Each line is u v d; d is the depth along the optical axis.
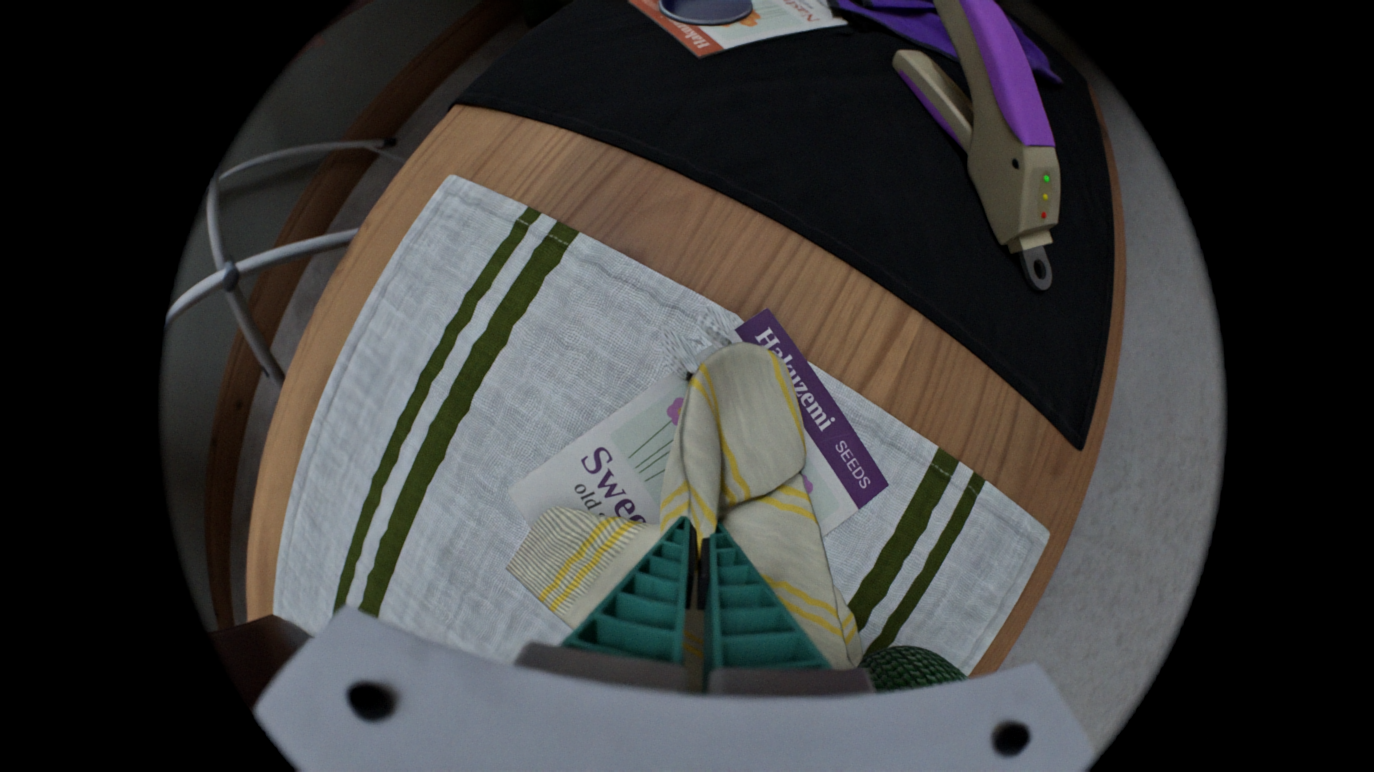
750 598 0.099
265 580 0.169
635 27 0.190
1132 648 0.102
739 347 0.141
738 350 0.141
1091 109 0.192
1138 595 0.122
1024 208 0.147
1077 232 0.180
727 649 0.079
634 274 0.178
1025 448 0.173
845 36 0.188
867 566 0.169
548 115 0.185
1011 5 0.307
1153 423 0.165
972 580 0.168
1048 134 0.123
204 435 0.517
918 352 0.176
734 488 0.150
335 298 0.181
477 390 0.175
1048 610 0.199
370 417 0.175
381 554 0.169
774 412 0.153
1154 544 0.127
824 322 0.177
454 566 0.169
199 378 0.459
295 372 0.178
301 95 0.374
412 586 0.168
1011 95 0.116
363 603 0.167
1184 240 0.119
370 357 0.177
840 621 0.156
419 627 0.167
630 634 0.080
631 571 0.100
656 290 0.177
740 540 0.156
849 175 0.181
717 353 0.137
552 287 0.178
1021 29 0.185
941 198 0.180
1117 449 0.199
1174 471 0.129
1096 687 0.114
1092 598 0.164
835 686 0.062
